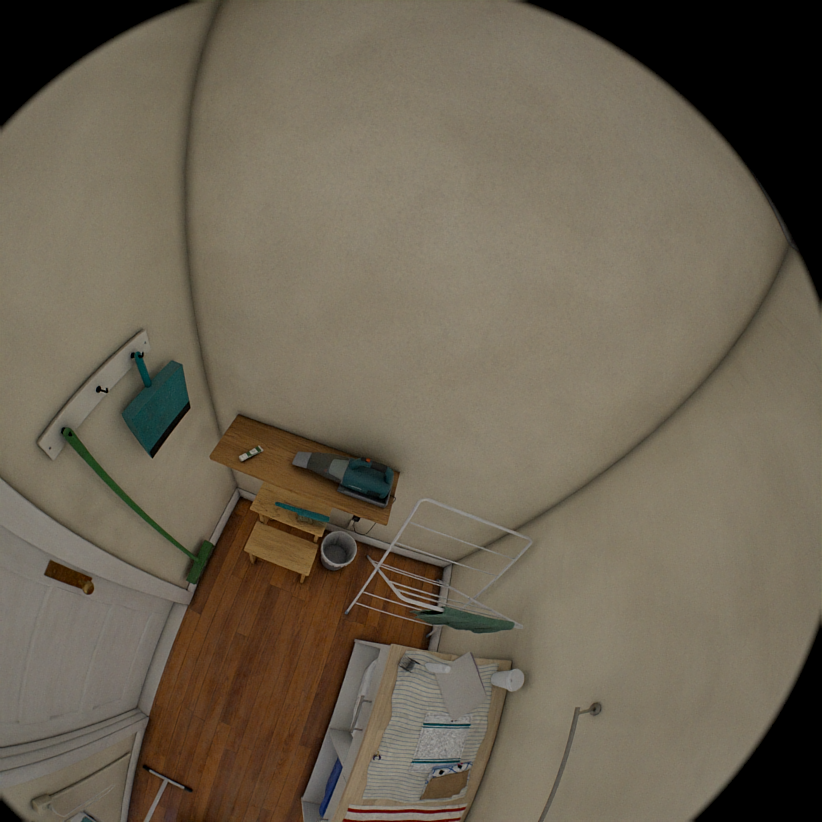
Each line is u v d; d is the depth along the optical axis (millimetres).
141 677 1039
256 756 1008
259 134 311
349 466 1015
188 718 1037
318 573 1761
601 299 425
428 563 1951
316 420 1075
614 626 527
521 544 1214
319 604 1653
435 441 988
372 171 379
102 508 638
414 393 848
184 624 1369
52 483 423
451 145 291
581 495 915
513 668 861
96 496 603
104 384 514
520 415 783
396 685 790
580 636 639
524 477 992
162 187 357
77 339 387
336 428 1082
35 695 263
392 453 1109
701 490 371
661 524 497
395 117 261
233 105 230
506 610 1106
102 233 298
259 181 420
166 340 712
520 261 450
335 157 361
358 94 221
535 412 753
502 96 153
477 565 1546
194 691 1154
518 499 1110
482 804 457
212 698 1163
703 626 228
